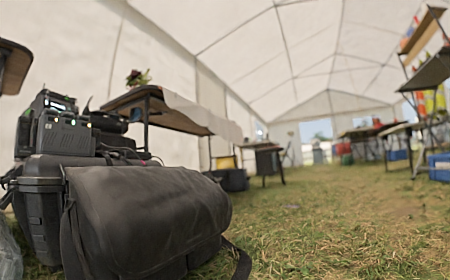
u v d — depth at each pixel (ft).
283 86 18.151
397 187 2.746
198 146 8.814
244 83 14.660
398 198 2.091
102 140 2.353
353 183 4.490
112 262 0.623
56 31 3.003
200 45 9.208
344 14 9.807
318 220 2.176
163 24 7.043
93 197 0.765
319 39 12.253
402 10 6.394
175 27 7.463
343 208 2.447
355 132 9.797
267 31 9.908
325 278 0.920
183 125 5.875
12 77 1.644
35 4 2.274
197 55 9.544
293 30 10.476
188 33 8.110
